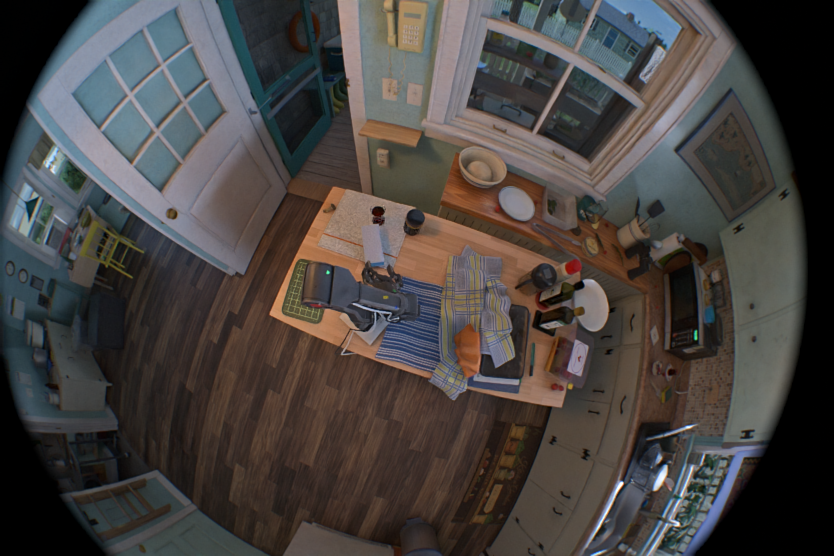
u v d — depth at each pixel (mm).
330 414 1481
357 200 1014
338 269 463
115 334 1325
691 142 369
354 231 962
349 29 622
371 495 1265
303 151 2110
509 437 1436
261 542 941
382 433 1453
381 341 825
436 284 901
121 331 1426
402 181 1488
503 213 996
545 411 1509
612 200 913
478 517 1177
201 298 1701
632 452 603
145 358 1430
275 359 1589
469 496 1261
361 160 1391
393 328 840
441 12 502
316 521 1130
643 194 760
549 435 1323
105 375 1226
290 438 1389
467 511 1206
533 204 1002
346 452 1386
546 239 965
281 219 1989
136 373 1352
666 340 778
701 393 502
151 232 1906
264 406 1456
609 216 1013
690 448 368
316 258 921
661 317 870
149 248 1835
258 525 1026
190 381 1440
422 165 1294
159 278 1728
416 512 1216
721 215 443
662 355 790
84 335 1015
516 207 1004
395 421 1488
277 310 843
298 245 1909
